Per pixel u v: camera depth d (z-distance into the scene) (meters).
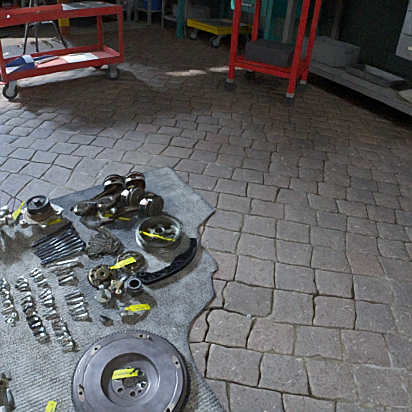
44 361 0.677
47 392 0.622
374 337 0.784
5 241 0.959
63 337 0.724
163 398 0.618
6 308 0.774
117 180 1.140
